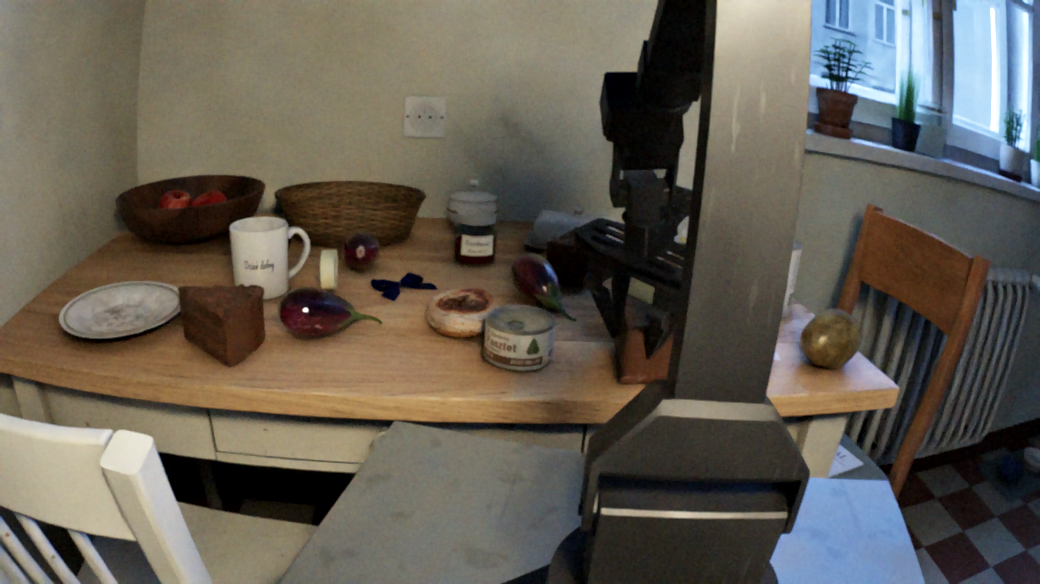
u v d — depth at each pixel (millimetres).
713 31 226
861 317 1489
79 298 705
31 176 753
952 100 1437
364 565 396
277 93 1195
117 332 639
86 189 975
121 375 580
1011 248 1484
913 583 361
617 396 642
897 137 1352
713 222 239
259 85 1185
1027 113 1485
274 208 1272
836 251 1420
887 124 1449
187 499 1434
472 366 685
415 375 656
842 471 972
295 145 1234
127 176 1160
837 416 717
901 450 958
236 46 1152
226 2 1116
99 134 1001
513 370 681
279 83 1189
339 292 863
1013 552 1202
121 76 1054
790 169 232
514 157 1285
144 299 756
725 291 245
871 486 495
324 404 608
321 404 608
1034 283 1375
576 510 474
